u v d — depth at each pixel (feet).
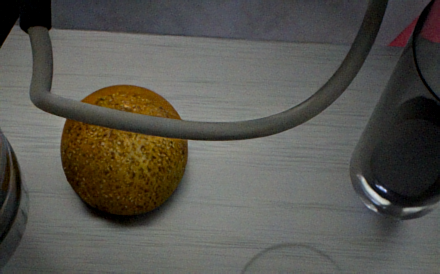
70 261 1.827
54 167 1.867
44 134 1.881
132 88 1.820
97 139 1.758
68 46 1.922
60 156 1.872
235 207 1.855
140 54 1.921
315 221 1.852
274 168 1.873
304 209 1.856
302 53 1.927
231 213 1.852
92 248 1.833
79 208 1.850
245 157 1.877
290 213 1.854
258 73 1.916
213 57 1.922
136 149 1.753
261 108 1.900
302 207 1.857
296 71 1.918
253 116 1.896
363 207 1.859
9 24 0.850
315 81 1.914
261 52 1.926
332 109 1.902
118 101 1.782
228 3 5.363
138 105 1.781
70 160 1.785
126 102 1.780
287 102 1.904
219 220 1.849
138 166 1.751
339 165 1.877
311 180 1.869
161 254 1.833
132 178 1.755
